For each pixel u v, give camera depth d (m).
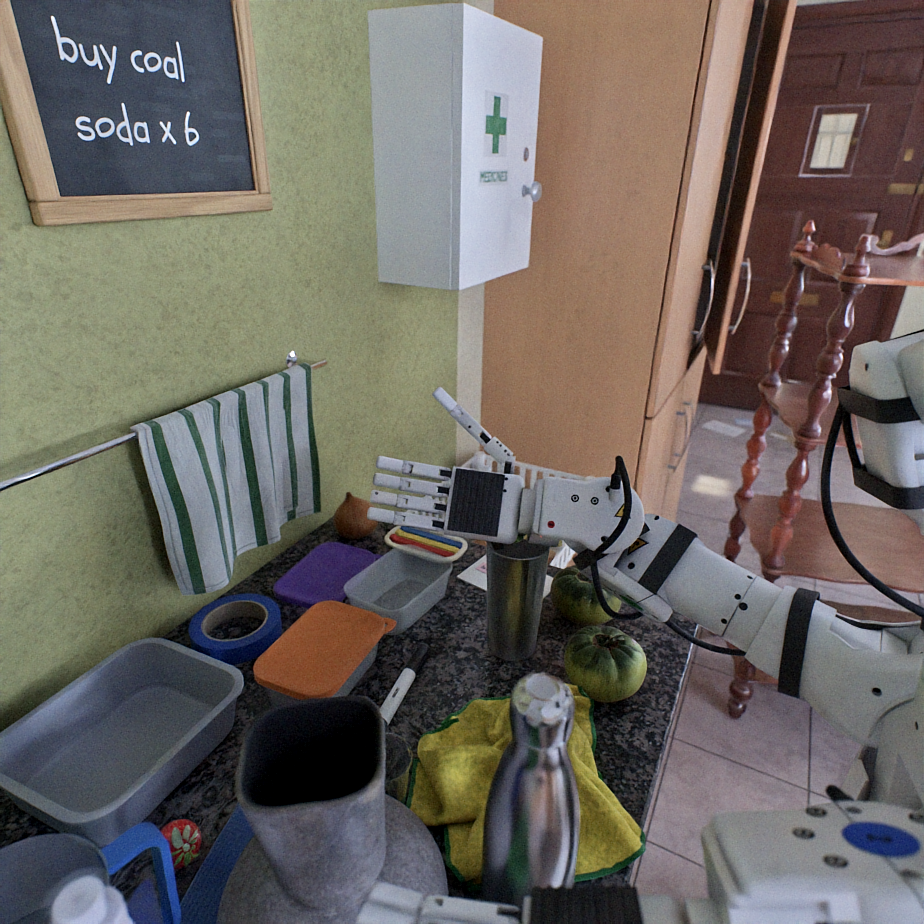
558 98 1.274
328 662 0.737
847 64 3.313
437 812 0.619
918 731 0.490
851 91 3.343
